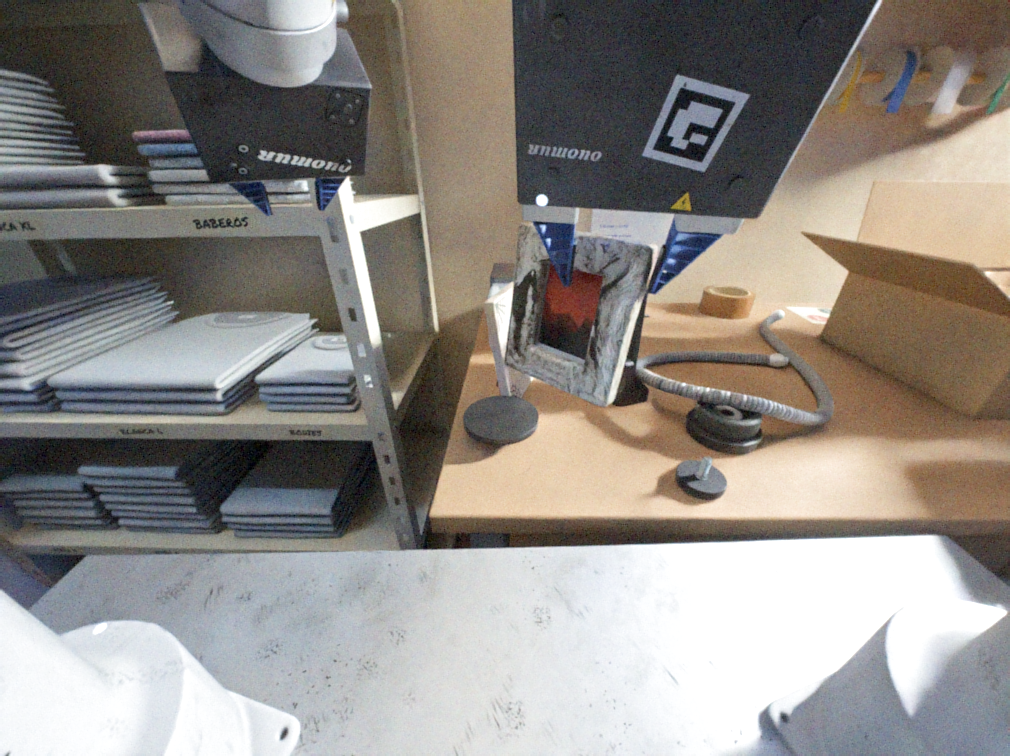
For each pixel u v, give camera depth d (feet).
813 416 1.301
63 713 0.398
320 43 0.645
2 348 1.799
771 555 0.941
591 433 1.392
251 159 0.821
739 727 0.643
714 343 2.146
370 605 0.837
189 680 0.517
